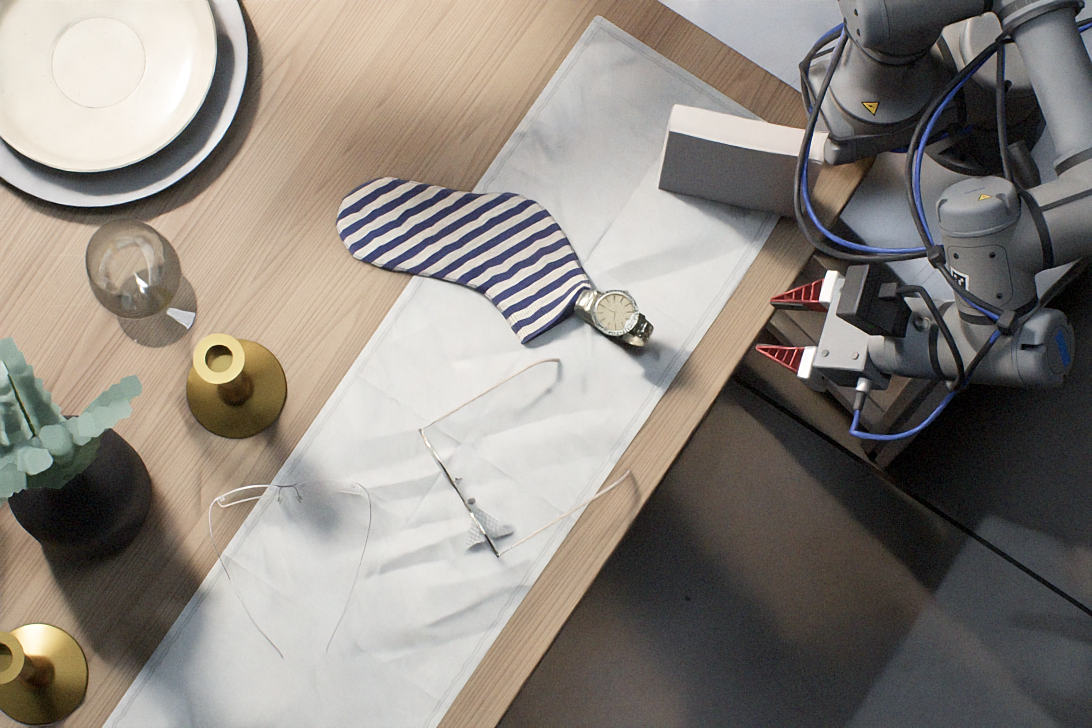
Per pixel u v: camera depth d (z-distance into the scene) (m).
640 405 2.350
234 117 2.395
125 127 2.372
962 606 3.082
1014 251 2.014
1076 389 3.132
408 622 2.312
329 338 2.358
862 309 2.053
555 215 2.381
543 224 2.370
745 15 2.490
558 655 3.067
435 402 2.348
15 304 2.360
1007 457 3.116
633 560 3.088
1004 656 3.072
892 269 2.447
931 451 3.116
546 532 2.328
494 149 2.392
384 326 2.360
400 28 2.412
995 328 2.038
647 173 2.388
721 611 3.078
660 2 2.421
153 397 2.346
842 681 3.065
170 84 2.380
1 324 2.357
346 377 2.351
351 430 2.342
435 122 2.396
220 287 2.366
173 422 2.343
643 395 2.351
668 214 2.382
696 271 2.373
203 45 2.374
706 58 2.410
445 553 2.323
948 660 3.071
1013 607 3.083
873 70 2.177
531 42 2.411
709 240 2.378
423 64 2.406
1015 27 2.061
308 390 2.349
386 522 2.328
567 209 2.382
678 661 3.067
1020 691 3.065
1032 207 2.020
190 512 2.328
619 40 2.412
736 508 3.101
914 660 3.070
